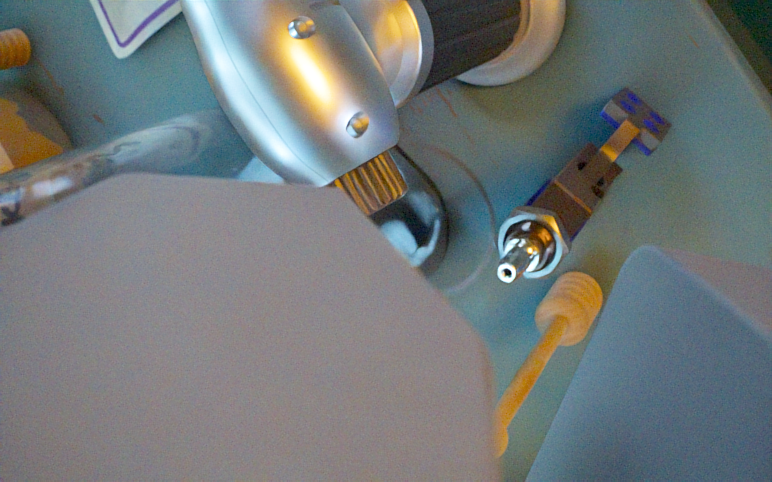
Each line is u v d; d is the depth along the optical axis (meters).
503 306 0.333
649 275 0.057
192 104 0.371
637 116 0.260
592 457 0.061
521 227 0.214
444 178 0.324
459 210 0.326
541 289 0.322
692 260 0.055
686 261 0.055
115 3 0.352
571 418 0.066
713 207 0.278
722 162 0.271
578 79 0.285
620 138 0.254
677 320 0.052
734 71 0.259
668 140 0.278
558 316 0.292
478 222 0.324
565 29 0.280
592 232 0.303
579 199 0.223
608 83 0.280
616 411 0.058
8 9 0.407
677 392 0.050
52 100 0.414
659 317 0.055
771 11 0.864
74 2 0.383
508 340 0.338
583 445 0.063
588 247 0.306
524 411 0.347
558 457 0.067
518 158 0.307
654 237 0.293
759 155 0.264
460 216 0.327
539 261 0.213
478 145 0.312
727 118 0.265
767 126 0.260
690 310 0.051
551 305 0.293
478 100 0.306
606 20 0.273
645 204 0.290
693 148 0.274
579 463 0.063
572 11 0.277
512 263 0.202
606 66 0.278
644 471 0.052
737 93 0.261
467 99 0.308
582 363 0.066
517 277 0.203
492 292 0.333
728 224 0.278
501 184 0.314
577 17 0.277
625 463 0.055
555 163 0.300
